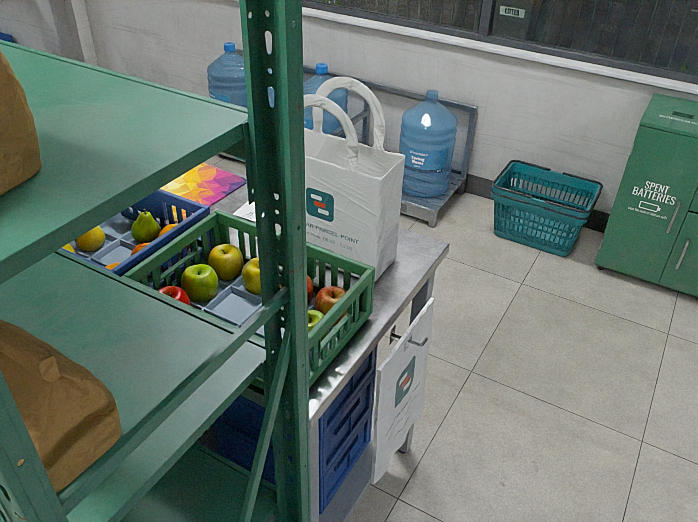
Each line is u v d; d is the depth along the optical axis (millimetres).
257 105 743
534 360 2338
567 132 2876
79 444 791
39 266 1151
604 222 3011
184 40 3757
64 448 769
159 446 846
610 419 2124
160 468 822
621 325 2508
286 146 730
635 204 2528
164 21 3758
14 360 738
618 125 2745
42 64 870
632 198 2521
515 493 1888
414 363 1439
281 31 651
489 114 3023
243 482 1256
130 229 1514
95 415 796
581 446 2032
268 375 1000
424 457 1981
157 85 820
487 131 3074
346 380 1192
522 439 2048
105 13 3973
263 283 884
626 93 2660
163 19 3754
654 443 2050
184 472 1270
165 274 1289
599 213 3000
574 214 2683
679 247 2528
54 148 671
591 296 2649
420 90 3142
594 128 2805
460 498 1869
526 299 2621
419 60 3061
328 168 1288
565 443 2040
